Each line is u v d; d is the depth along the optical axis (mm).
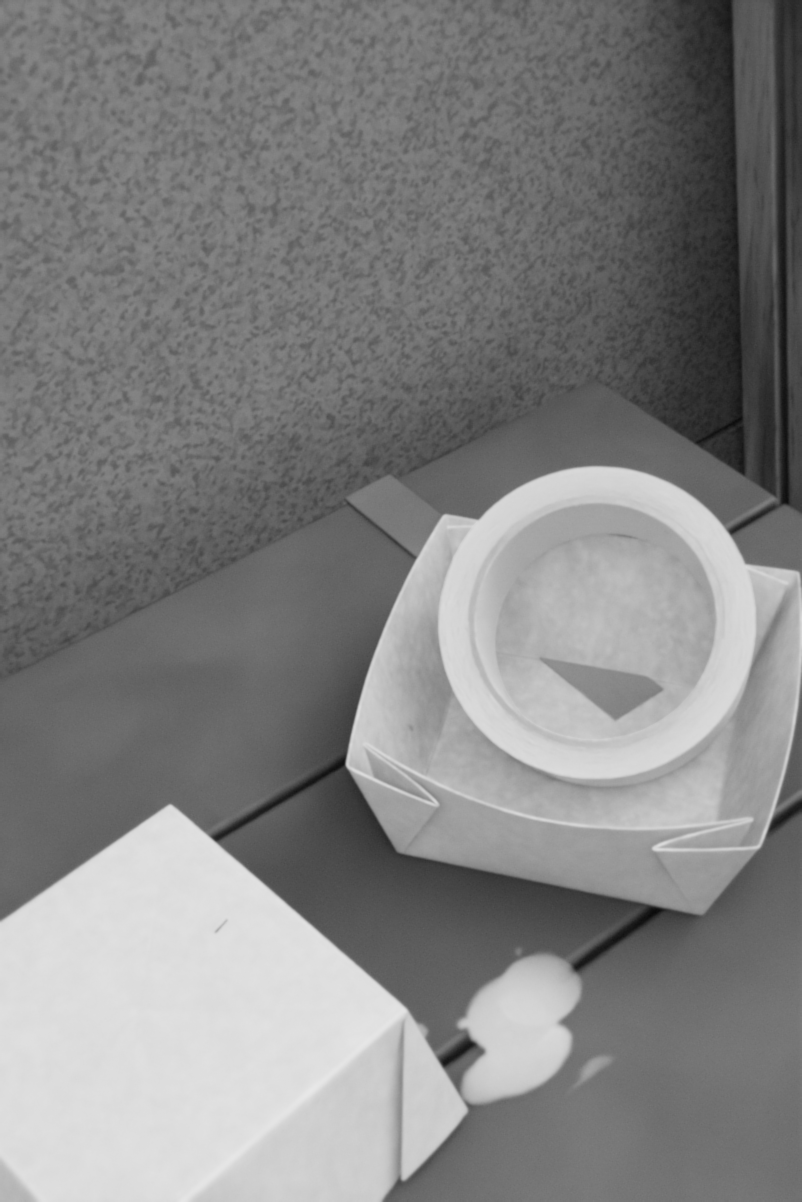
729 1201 454
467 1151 466
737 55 673
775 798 492
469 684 527
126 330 605
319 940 452
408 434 739
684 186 770
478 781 565
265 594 636
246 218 613
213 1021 434
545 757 519
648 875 510
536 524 538
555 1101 477
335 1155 432
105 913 460
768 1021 496
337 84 606
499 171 685
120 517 654
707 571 519
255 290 635
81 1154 407
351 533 662
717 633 516
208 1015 435
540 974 505
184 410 645
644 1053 488
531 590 595
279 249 631
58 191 554
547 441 705
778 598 562
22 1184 402
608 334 794
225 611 630
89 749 579
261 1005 437
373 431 723
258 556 653
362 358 693
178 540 682
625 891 523
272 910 460
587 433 709
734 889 531
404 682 558
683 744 512
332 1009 436
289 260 637
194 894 464
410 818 513
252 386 661
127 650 615
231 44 567
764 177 691
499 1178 460
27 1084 421
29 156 540
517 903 528
